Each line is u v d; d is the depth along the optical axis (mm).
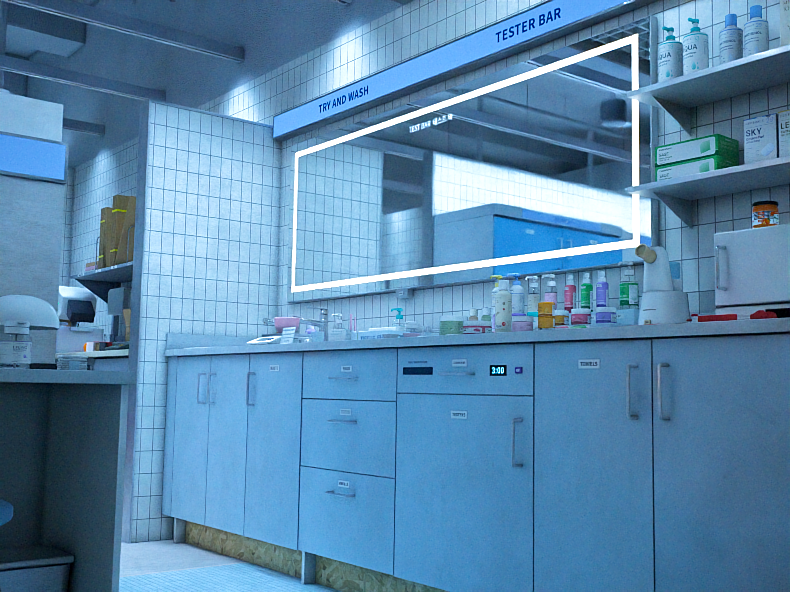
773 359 2078
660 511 2277
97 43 7360
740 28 2758
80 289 6486
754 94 2832
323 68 4744
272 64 5157
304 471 3516
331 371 3427
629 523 2346
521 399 2668
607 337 2418
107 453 2262
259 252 4881
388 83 4195
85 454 2374
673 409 2270
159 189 4559
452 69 3855
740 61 2606
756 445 2094
